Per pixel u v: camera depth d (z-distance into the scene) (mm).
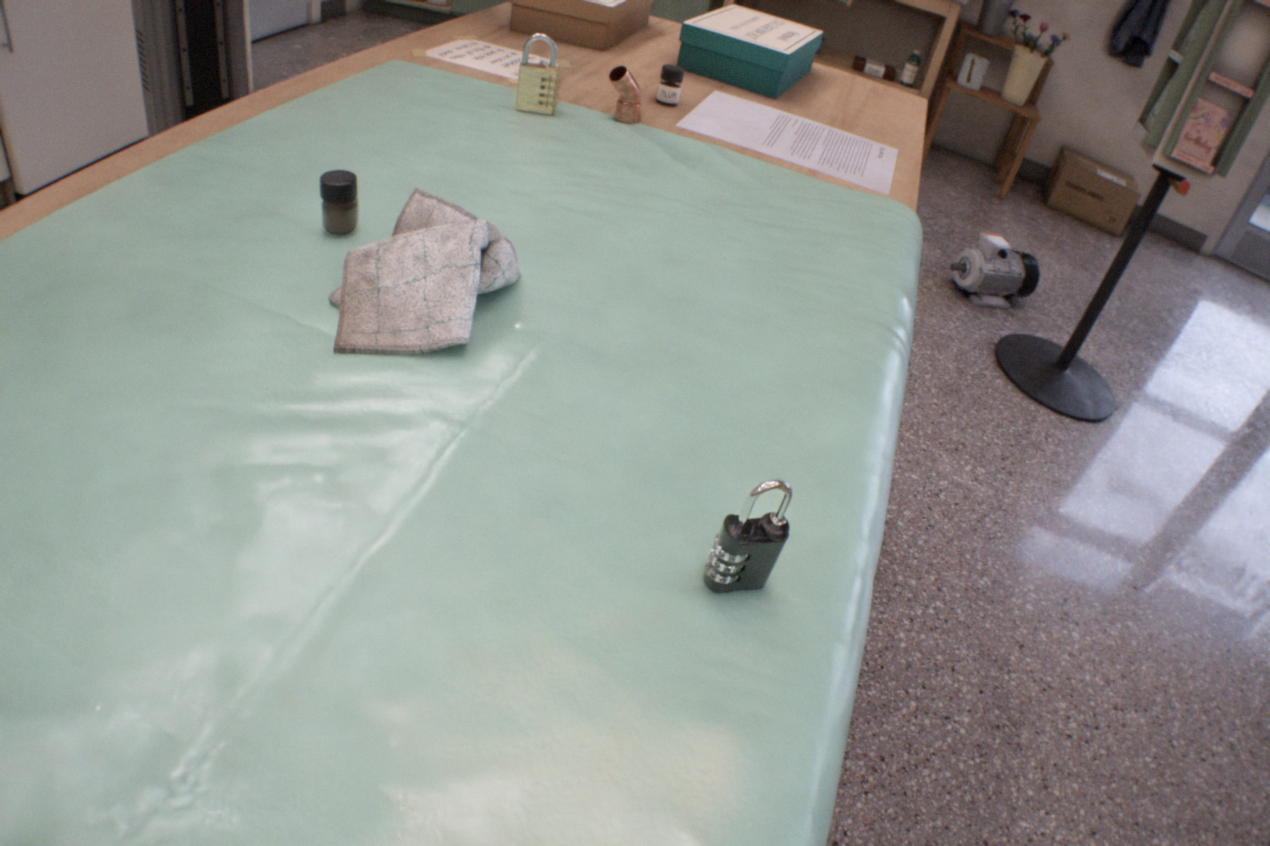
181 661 284
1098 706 1356
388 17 3968
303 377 420
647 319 516
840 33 3648
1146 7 2858
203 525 335
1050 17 3210
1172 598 1608
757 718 304
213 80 1076
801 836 274
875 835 1122
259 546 332
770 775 285
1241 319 2979
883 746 1245
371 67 817
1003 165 3478
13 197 2046
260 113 685
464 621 324
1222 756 1291
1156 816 1182
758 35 954
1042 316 2539
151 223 514
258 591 315
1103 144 3442
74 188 540
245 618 304
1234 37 1469
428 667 304
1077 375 2231
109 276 461
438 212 507
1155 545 1739
